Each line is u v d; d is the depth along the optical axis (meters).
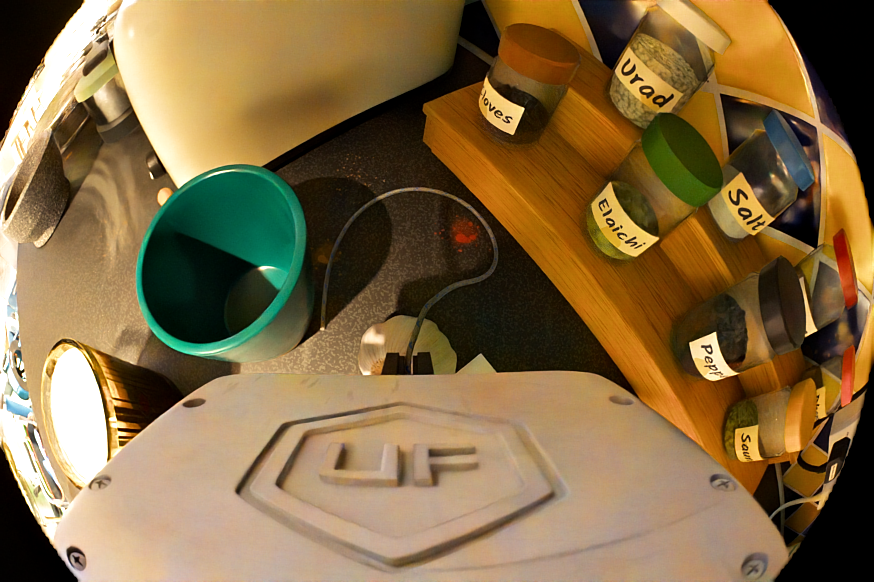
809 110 0.072
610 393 0.068
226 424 0.053
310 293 0.171
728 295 0.161
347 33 0.181
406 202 0.256
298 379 0.079
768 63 0.088
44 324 0.185
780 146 0.095
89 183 0.237
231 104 0.172
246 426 0.053
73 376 0.109
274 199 0.162
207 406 0.060
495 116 0.201
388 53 0.219
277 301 0.133
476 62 0.319
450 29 0.234
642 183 0.201
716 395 0.189
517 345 0.233
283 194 0.148
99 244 0.220
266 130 0.211
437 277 0.241
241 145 0.206
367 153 0.267
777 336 0.105
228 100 0.168
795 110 0.090
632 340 0.200
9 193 0.124
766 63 0.090
